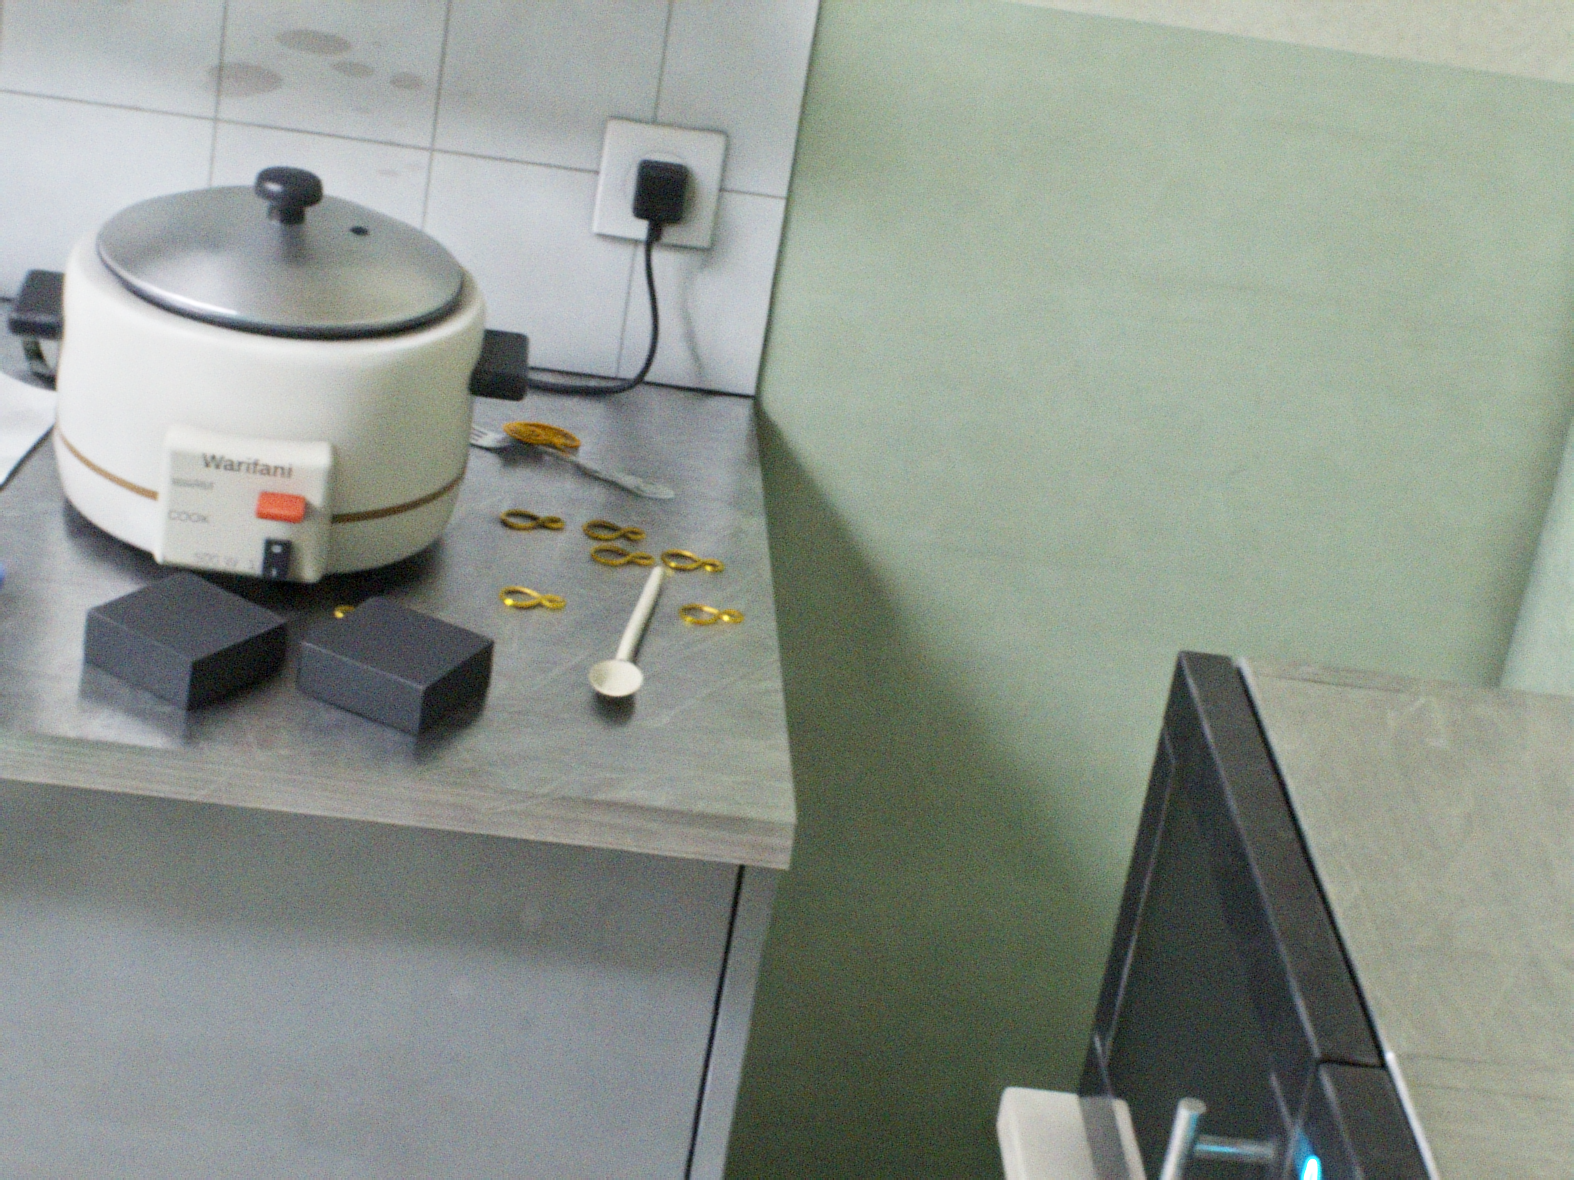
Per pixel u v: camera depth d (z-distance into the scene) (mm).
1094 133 2361
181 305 1961
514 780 1866
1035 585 2509
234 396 1956
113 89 2312
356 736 1882
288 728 1878
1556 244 2411
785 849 1879
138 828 1902
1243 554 2506
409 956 1945
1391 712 1698
